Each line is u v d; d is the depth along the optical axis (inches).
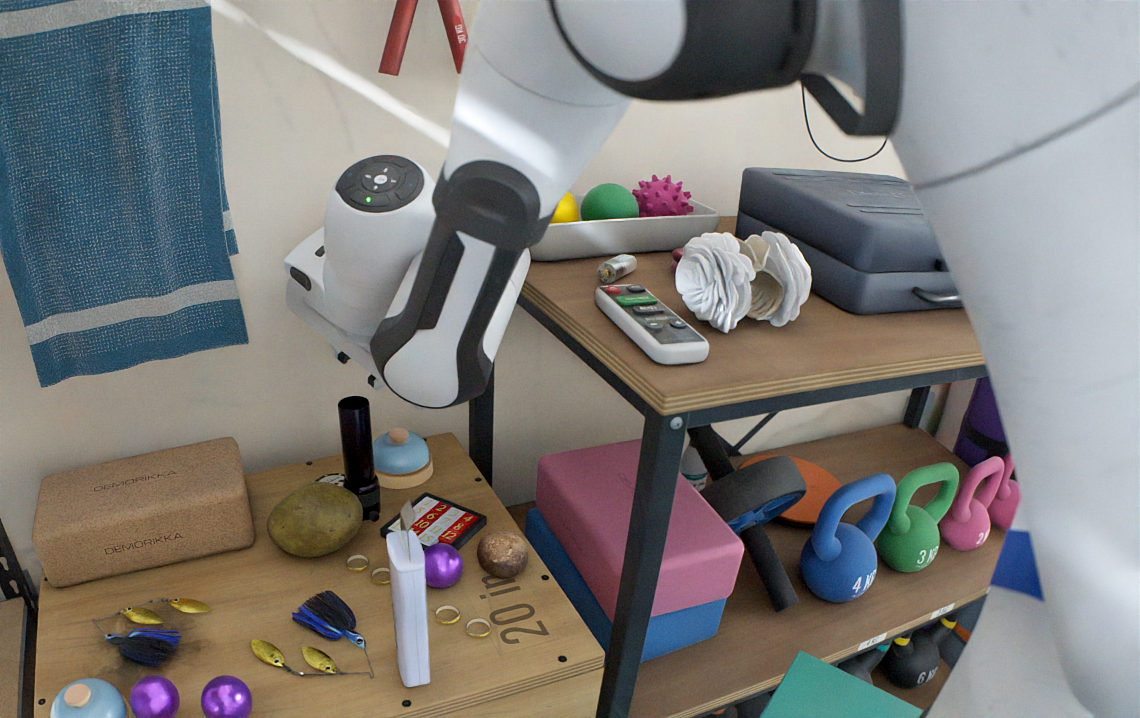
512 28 14.52
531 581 30.42
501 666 27.11
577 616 28.93
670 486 23.99
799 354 23.82
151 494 30.08
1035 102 8.06
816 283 27.87
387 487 35.19
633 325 23.81
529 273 28.82
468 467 36.42
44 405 32.45
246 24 25.64
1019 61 7.93
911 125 9.68
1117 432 9.11
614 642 28.87
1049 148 8.25
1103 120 7.85
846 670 47.00
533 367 40.56
